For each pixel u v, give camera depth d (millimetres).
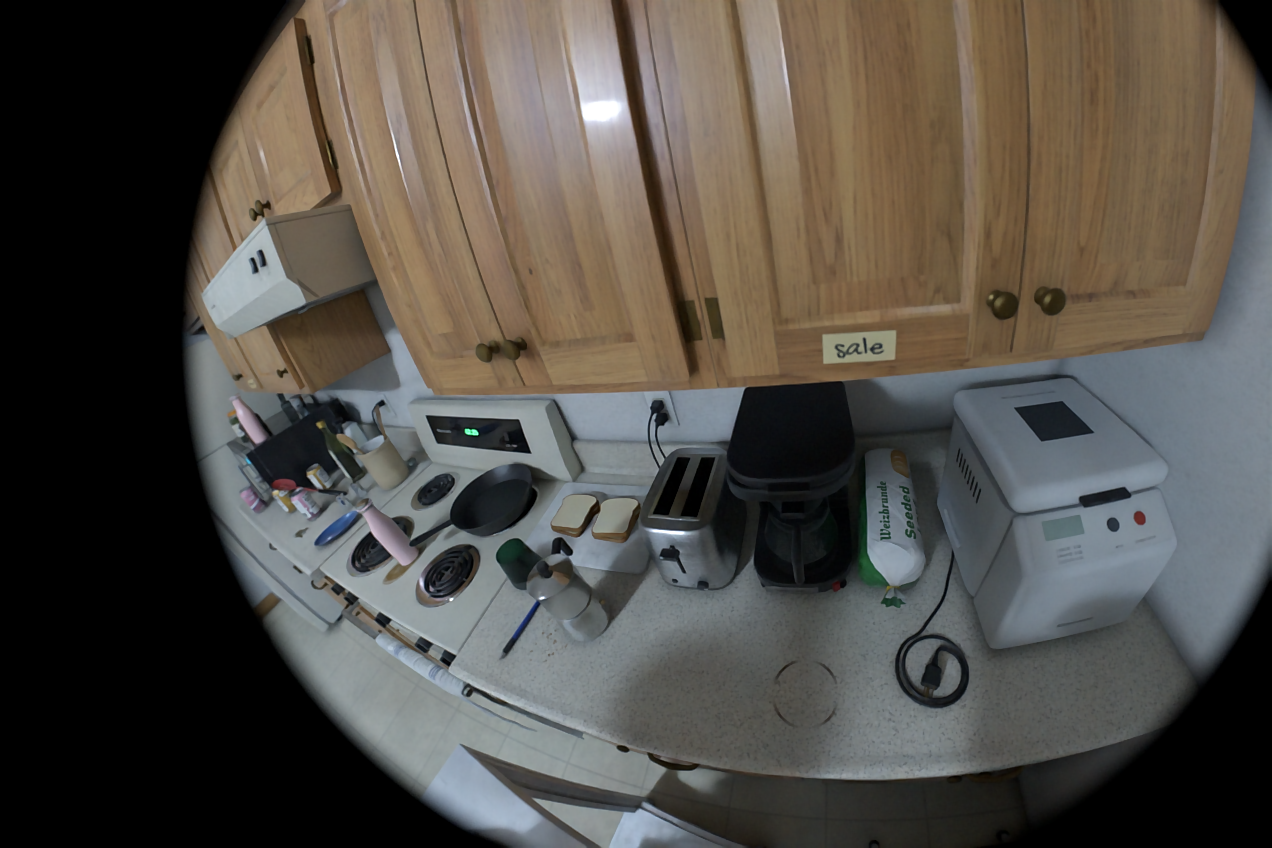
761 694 417
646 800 623
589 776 717
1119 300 305
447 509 837
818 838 545
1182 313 294
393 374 1013
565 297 397
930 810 554
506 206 363
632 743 355
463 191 354
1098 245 289
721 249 349
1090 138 253
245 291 345
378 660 964
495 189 357
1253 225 229
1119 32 200
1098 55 217
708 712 397
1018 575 348
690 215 358
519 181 343
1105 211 273
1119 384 490
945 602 496
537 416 874
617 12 268
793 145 301
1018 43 228
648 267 367
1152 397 413
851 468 481
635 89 308
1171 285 291
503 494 872
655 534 546
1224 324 284
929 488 740
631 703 411
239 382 814
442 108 312
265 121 331
